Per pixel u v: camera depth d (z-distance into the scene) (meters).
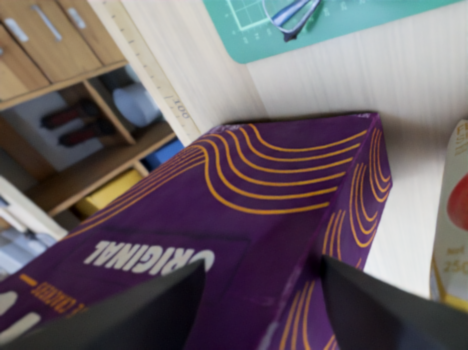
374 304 0.060
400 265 0.258
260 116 0.214
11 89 1.005
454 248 0.086
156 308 0.059
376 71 0.154
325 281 0.092
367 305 0.063
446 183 0.116
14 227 1.373
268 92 0.196
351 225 0.130
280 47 0.166
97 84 1.759
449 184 0.114
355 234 0.134
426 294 0.269
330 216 0.110
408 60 0.144
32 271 0.137
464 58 0.133
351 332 0.071
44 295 0.118
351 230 0.130
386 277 0.280
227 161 0.163
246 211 0.122
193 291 0.079
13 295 0.123
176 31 0.196
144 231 0.136
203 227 0.123
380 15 0.133
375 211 0.163
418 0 0.123
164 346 0.064
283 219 0.111
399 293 0.062
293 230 0.104
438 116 0.155
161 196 0.157
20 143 1.435
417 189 0.194
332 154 0.140
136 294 0.060
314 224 0.104
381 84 0.158
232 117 0.228
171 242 0.123
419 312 0.053
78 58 1.175
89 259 0.132
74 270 0.128
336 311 0.081
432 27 0.130
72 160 1.651
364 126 0.156
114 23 0.217
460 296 0.078
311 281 0.096
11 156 1.407
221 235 0.116
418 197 0.198
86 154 1.711
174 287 0.067
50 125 1.449
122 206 0.164
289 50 0.165
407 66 0.146
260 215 0.117
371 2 0.131
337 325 0.080
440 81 0.144
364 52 0.151
